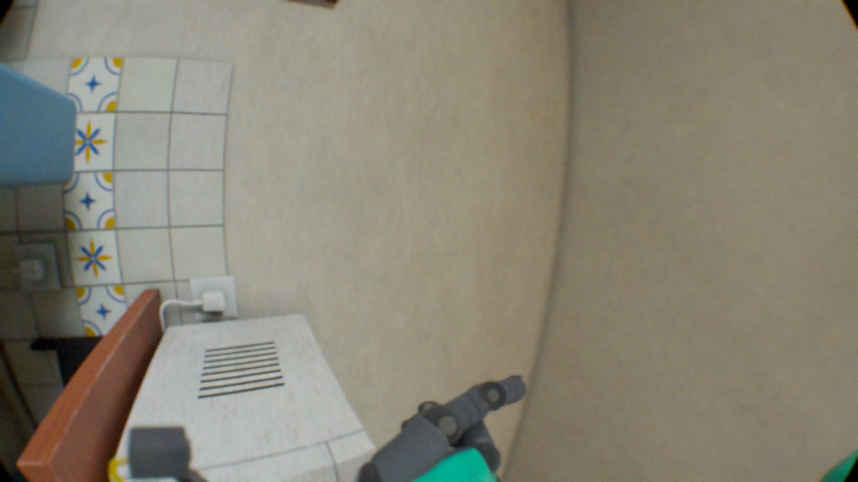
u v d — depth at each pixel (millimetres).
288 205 525
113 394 195
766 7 372
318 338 607
